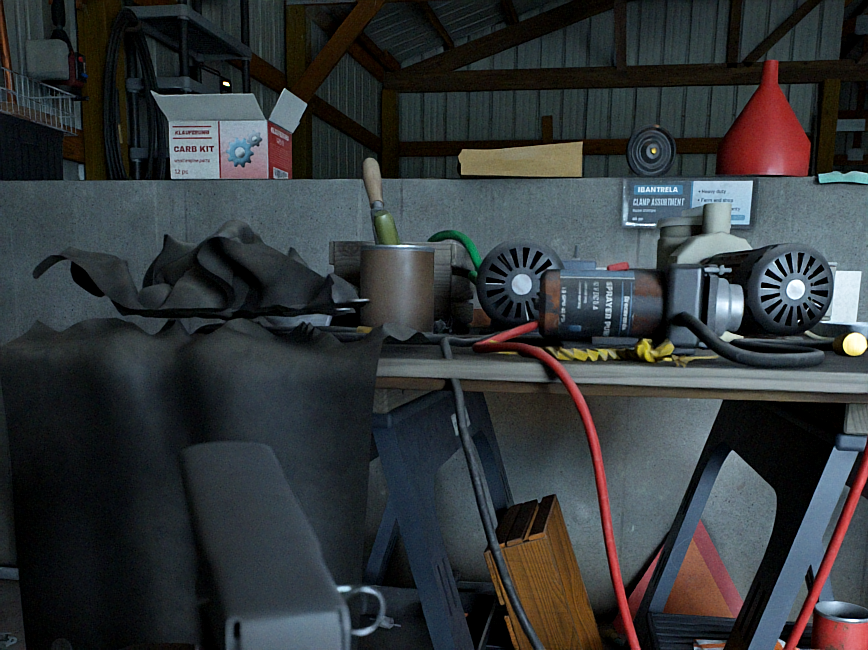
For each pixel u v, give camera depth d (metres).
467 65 8.345
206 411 0.777
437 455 1.276
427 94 8.455
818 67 7.697
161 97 2.224
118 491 0.820
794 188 2.052
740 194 2.072
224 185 2.314
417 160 8.589
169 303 0.861
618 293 0.866
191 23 4.249
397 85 8.414
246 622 0.311
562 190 2.152
